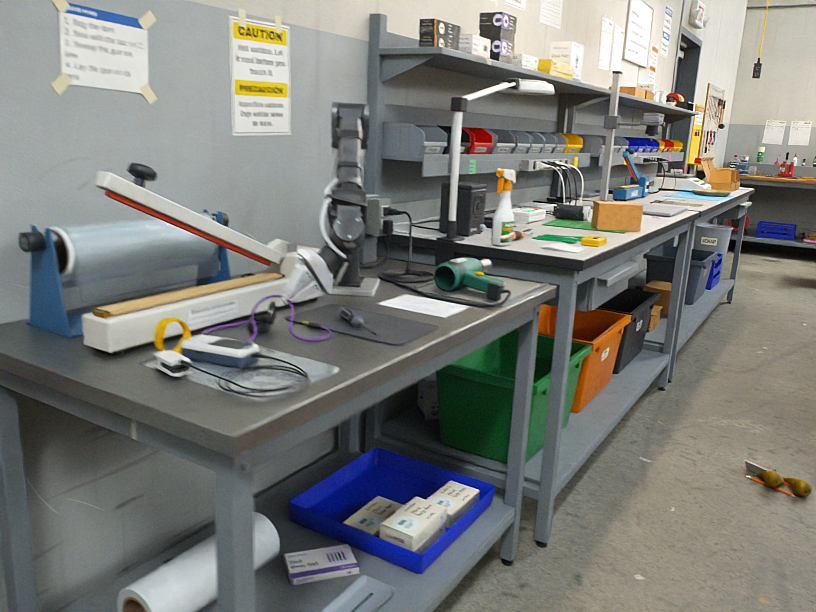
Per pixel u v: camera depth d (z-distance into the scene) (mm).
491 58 2491
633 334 3250
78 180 1407
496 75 2690
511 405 2199
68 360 1140
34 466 1428
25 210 1324
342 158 1471
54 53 1321
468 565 1769
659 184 4788
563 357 2010
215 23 1635
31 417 1405
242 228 1821
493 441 2273
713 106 7435
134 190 1169
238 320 1416
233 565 992
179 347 1196
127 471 1633
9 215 1300
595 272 2130
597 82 4078
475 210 2199
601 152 3807
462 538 1844
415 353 1278
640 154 4427
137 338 1198
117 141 1467
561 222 2676
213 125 1681
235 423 934
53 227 1262
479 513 1938
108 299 1512
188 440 946
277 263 1507
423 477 2134
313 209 2056
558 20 3412
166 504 1754
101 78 1410
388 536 1733
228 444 904
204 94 1642
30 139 1310
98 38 1390
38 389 1183
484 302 1653
